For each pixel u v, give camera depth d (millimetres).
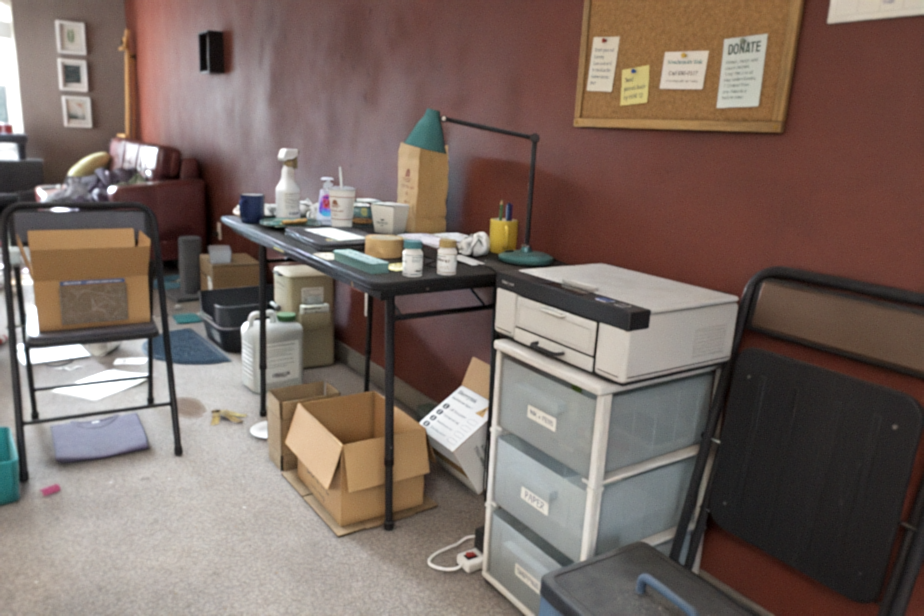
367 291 1670
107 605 1570
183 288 4311
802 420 1328
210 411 2648
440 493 2134
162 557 1752
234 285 3907
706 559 1663
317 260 1814
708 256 1580
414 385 2761
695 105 1559
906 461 1180
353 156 3019
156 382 2910
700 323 1384
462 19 2271
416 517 1994
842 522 1273
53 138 6795
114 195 4548
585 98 1835
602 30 1764
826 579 1302
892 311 1241
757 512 1413
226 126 4489
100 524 1879
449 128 2391
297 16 3379
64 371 2979
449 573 1748
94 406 2638
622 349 1284
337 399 2190
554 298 1424
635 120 1696
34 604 1561
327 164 3251
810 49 1346
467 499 2107
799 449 1335
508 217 2012
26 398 2679
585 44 1809
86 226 2252
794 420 1341
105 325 2104
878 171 1265
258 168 4054
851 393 1251
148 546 1794
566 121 1917
